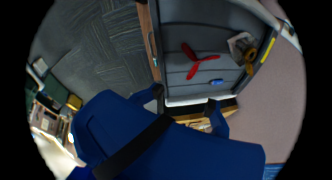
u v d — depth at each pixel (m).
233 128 0.382
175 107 0.423
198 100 0.287
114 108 0.069
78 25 0.420
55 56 0.519
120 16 0.541
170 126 0.055
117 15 0.524
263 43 0.097
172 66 0.193
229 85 0.271
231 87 0.281
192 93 0.298
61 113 1.071
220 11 0.083
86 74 1.072
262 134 0.155
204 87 0.271
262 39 0.092
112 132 0.051
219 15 0.090
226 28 0.108
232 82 0.256
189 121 0.371
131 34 0.733
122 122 0.058
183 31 0.125
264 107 0.175
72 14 0.262
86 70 1.003
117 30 0.659
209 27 0.114
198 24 0.111
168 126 0.053
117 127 0.054
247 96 0.287
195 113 0.391
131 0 0.430
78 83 1.219
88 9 0.337
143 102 0.103
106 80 1.270
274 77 0.122
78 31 0.479
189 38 0.136
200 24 0.111
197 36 0.132
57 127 1.422
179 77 0.225
